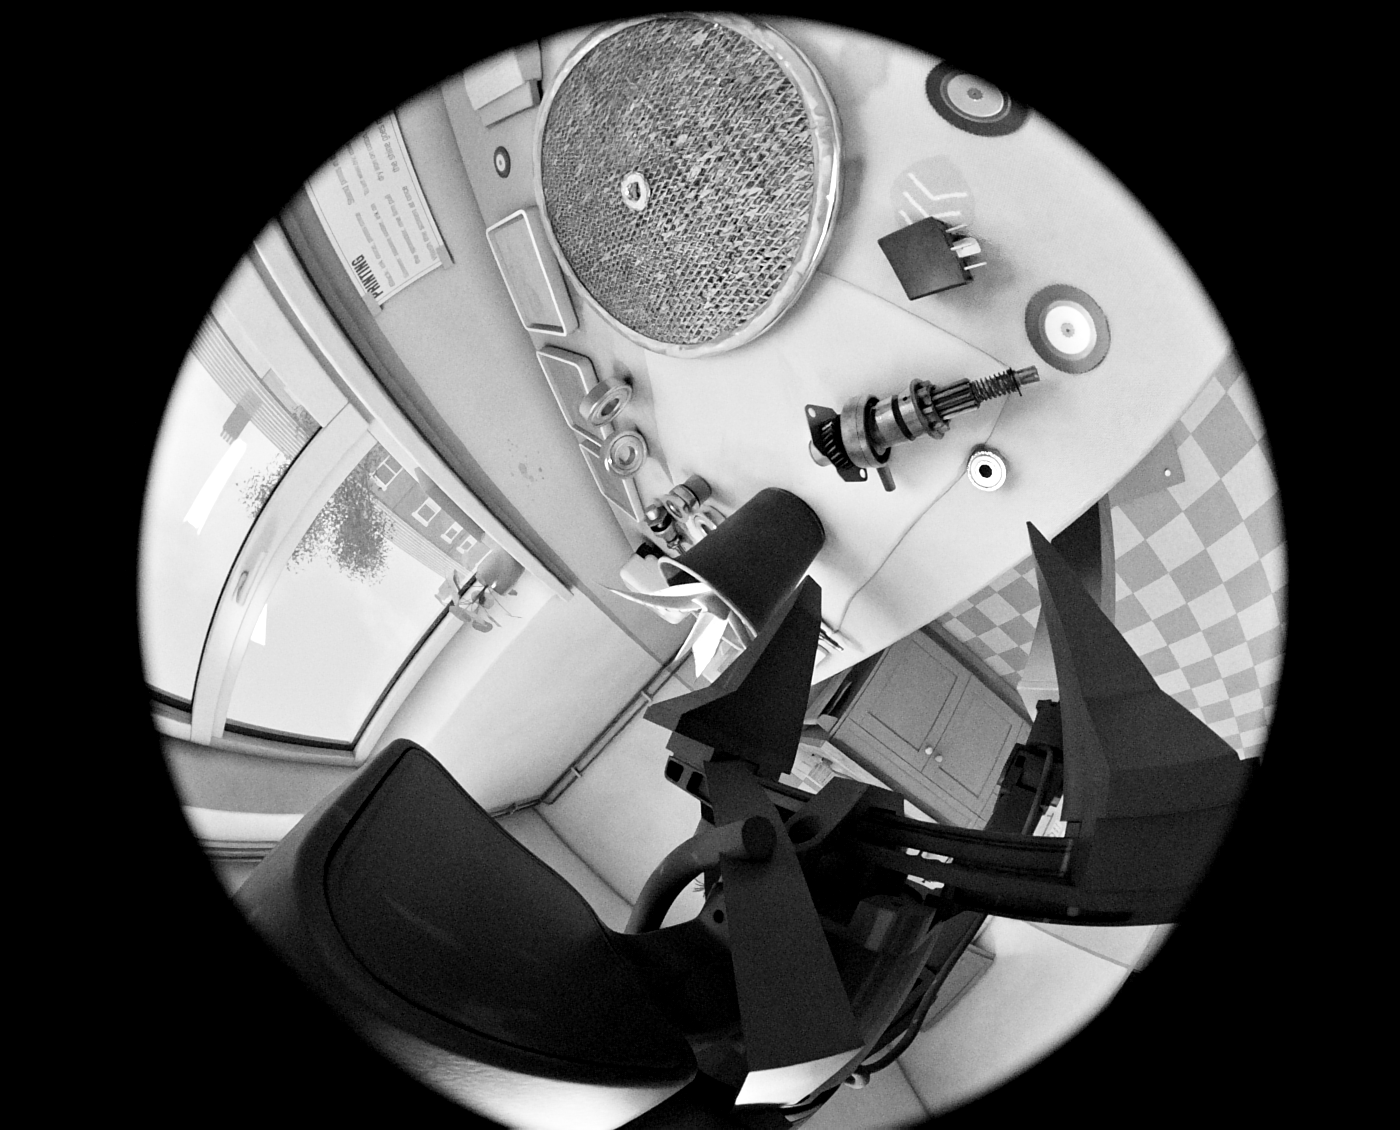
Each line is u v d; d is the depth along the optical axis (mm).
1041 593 60
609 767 1758
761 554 244
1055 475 99
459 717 705
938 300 86
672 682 1958
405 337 212
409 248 132
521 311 273
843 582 318
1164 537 339
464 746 782
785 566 252
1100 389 56
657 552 760
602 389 272
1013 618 1058
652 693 1936
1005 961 623
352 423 280
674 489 351
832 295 117
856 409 137
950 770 1141
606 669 1340
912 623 280
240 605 163
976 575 184
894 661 1369
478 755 872
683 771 116
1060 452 90
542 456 523
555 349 322
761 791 69
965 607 1264
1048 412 84
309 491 261
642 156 78
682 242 127
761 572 241
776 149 56
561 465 572
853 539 260
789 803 78
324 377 195
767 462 263
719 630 284
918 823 51
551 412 477
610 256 159
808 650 127
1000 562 161
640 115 50
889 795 64
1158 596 414
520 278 221
